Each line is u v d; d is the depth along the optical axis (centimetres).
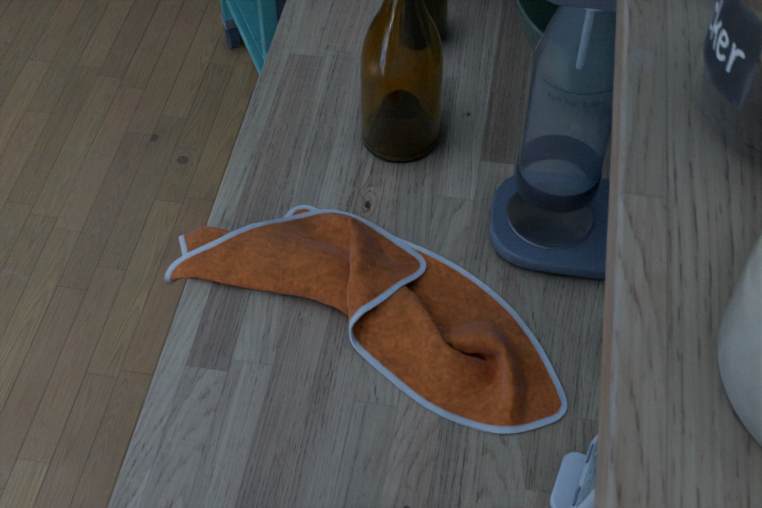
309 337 103.1
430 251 109.4
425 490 92.9
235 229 111.6
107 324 212.6
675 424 35.2
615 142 45.1
